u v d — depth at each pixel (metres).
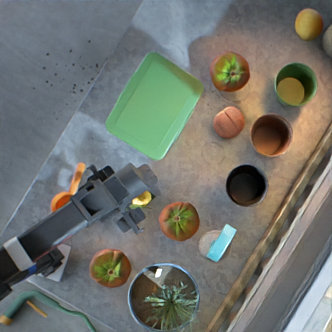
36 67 2.442
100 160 1.644
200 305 1.702
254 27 1.667
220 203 1.689
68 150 1.633
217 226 1.692
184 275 1.574
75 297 1.661
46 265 1.480
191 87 1.564
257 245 1.683
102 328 2.542
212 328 1.609
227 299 1.629
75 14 2.446
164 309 1.574
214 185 1.684
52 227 1.244
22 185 2.467
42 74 2.447
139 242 1.671
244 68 1.616
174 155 1.666
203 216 1.686
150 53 1.548
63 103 2.464
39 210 1.635
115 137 1.645
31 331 2.510
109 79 1.633
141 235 1.670
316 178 1.762
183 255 1.687
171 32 1.643
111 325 1.678
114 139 1.645
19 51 2.431
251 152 1.689
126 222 1.475
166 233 1.627
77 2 2.443
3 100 2.437
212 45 1.657
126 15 2.468
